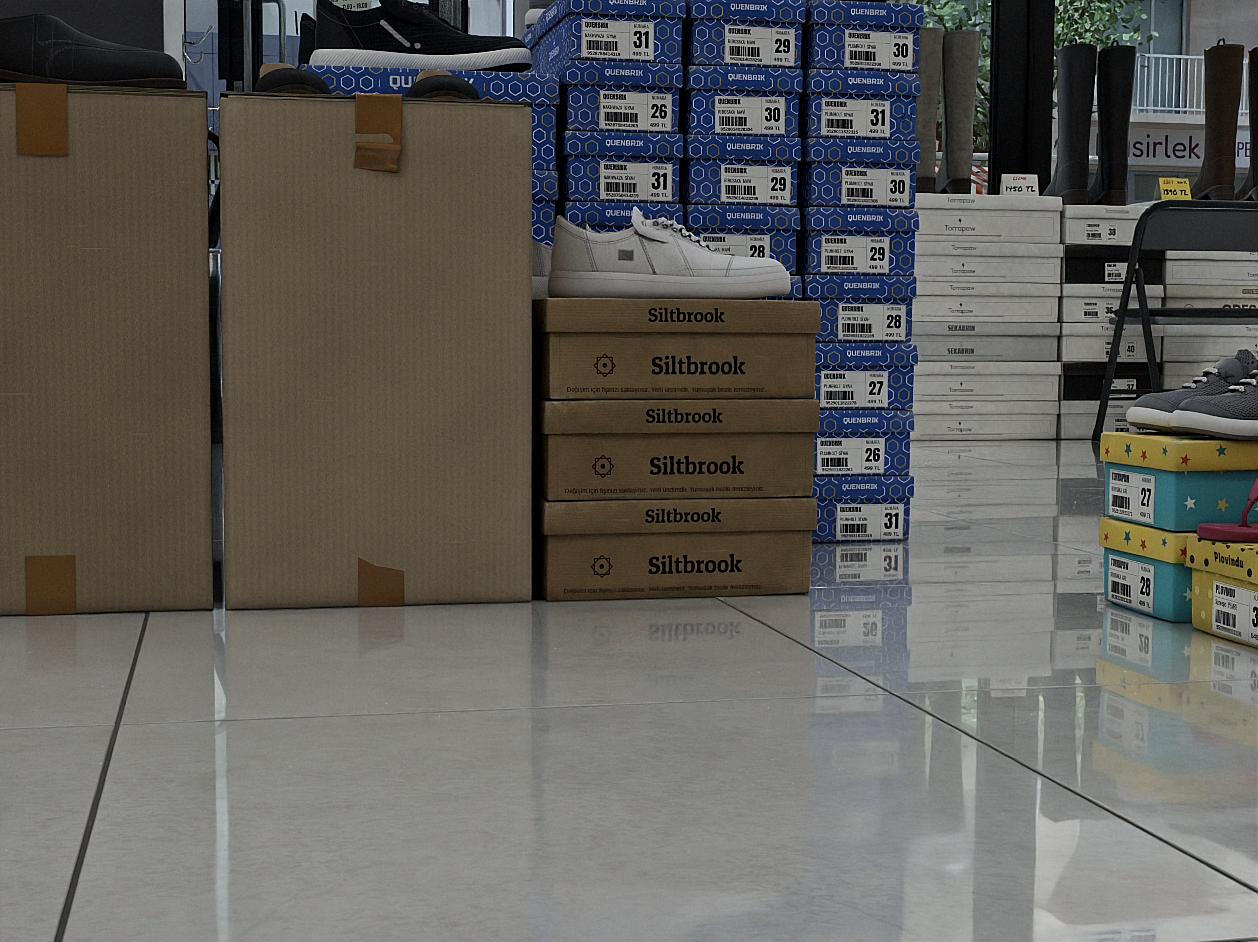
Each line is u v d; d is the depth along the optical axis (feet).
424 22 7.940
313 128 6.112
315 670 5.093
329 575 6.236
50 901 3.018
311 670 5.093
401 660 5.255
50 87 5.933
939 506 10.083
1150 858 3.300
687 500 6.486
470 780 3.849
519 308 6.310
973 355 16.432
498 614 6.125
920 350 16.313
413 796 3.714
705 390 6.483
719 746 4.179
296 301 6.144
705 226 8.035
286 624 5.891
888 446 8.295
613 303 6.368
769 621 6.005
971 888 3.116
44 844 3.353
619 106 7.916
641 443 6.444
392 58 7.945
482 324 6.287
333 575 6.239
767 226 8.101
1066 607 6.348
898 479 8.302
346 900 3.032
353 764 3.986
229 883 3.122
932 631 5.820
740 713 4.544
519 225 6.288
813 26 8.080
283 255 6.122
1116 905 3.027
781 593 6.604
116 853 3.297
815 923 2.926
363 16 7.944
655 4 7.902
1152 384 15.527
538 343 6.559
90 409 6.039
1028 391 16.554
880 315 8.243
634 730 4.343
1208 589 5.784
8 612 6.029
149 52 6.183
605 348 6.388
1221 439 6.033
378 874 3.178
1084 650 5.483
